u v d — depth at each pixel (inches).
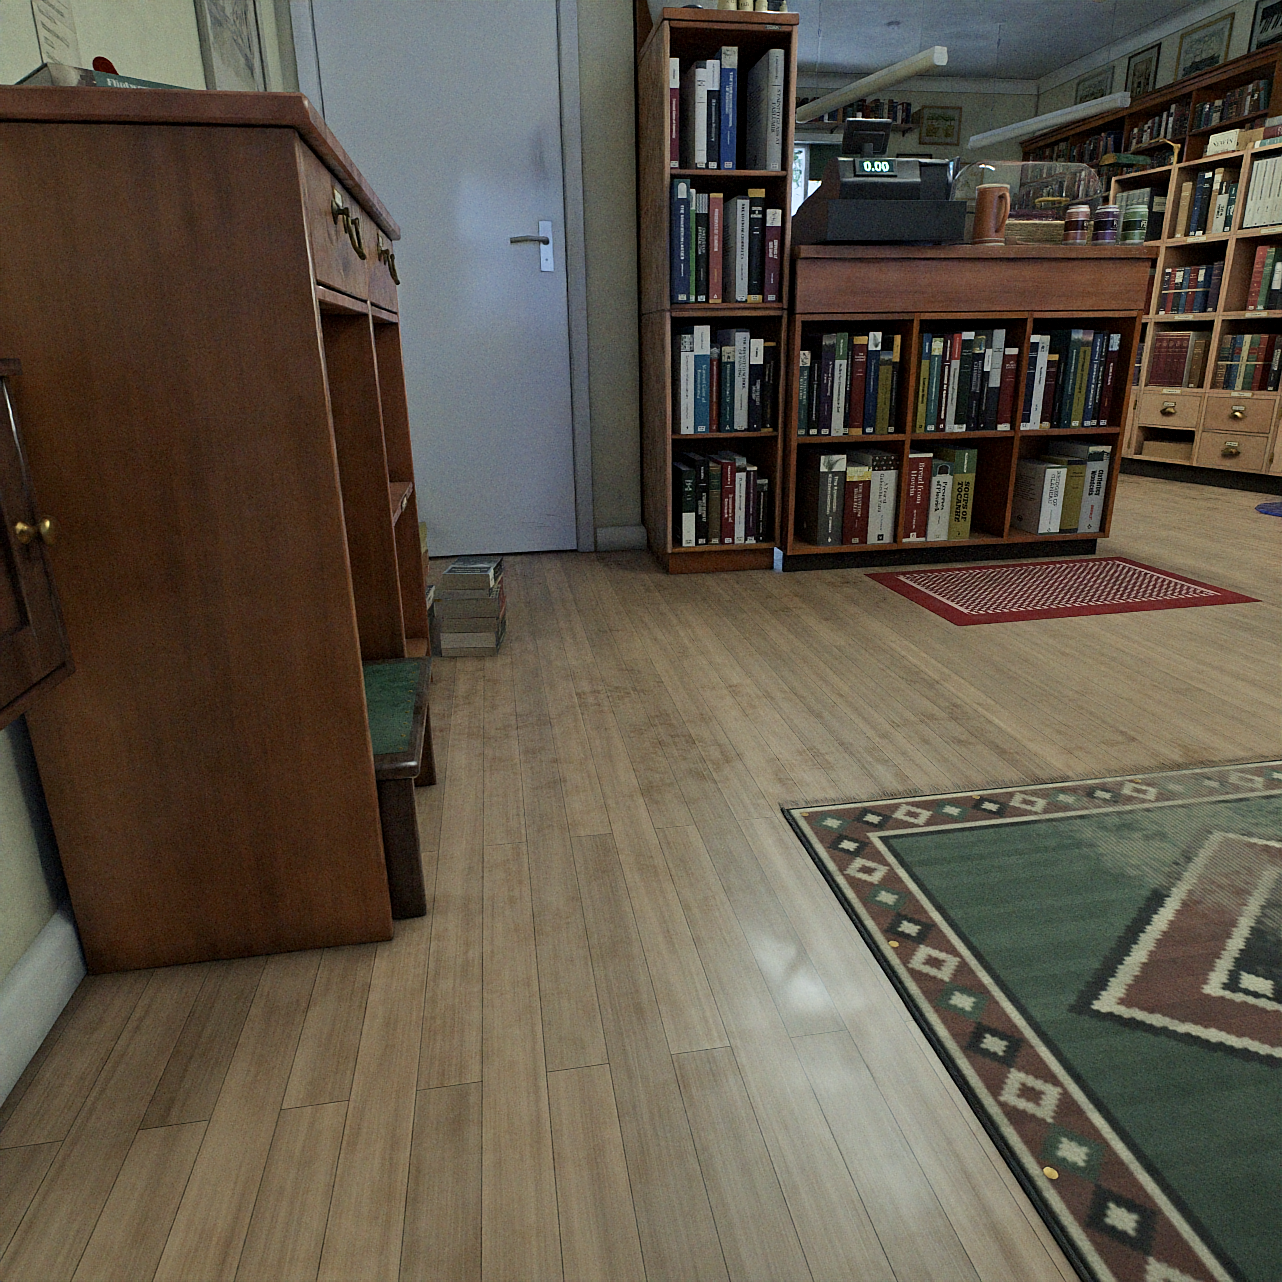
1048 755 61.22
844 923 43.85
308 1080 34.92
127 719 37.72
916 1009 37.98
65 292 32.61
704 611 95.52
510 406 117.10
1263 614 91.48
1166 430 185.74
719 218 98.90
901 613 93.73
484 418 117.01
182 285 33.16
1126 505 152.29
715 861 49.28
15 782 37.59
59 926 39.49
